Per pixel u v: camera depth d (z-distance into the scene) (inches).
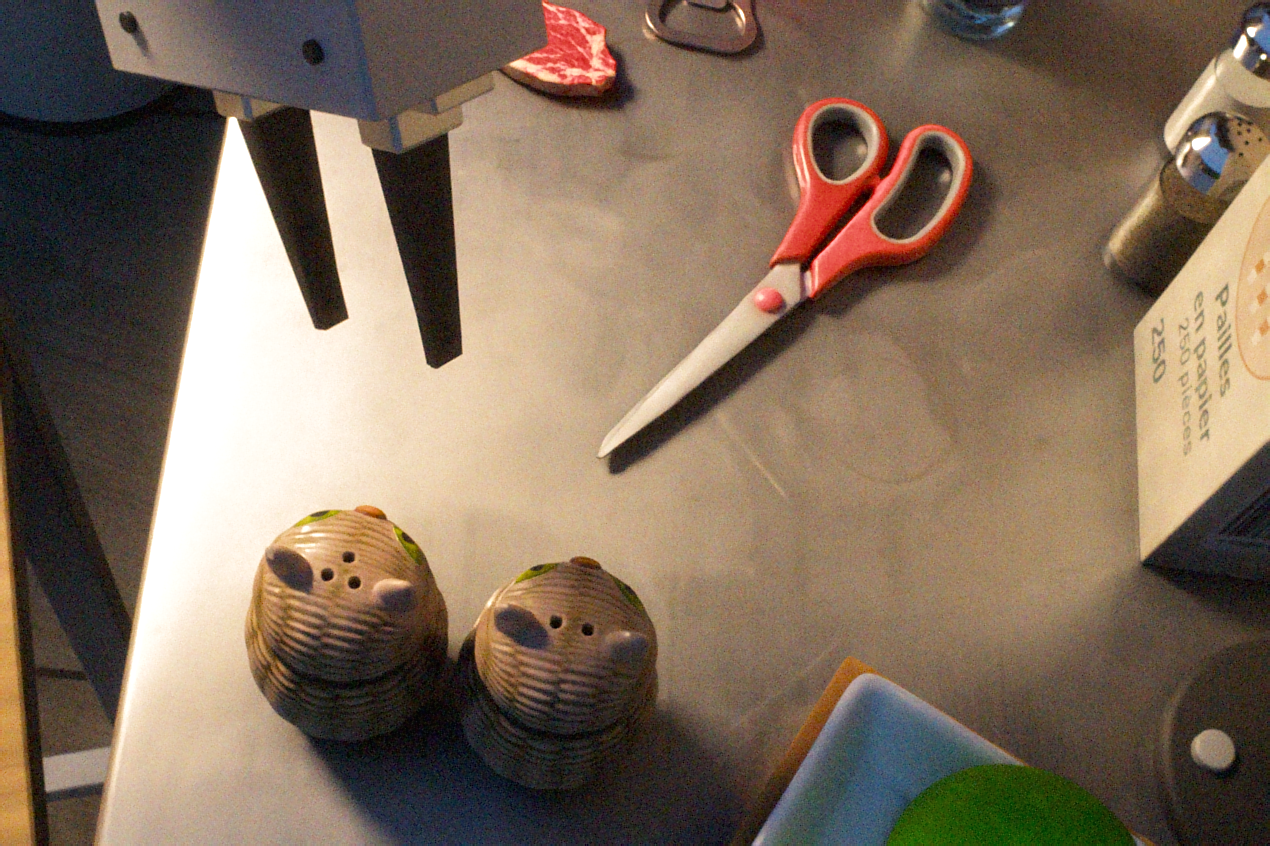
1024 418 26.26
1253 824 23.08
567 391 25.50
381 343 25.48
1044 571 25.11
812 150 27.58
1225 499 23.14
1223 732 23.65
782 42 29.06
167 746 22.37
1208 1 30.75
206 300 25.44
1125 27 30.20
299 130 18.90
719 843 22.69
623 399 25.55
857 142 28.28
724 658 23.89
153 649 22.93
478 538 24.25
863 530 25.05
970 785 19.94
